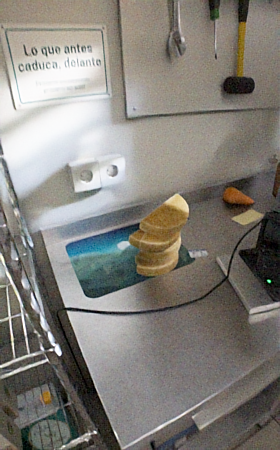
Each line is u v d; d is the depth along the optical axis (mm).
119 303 581
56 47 569
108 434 1059
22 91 580
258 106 937
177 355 463
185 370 435
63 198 765
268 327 502
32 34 534
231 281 608
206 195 1012
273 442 996
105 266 695
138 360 456
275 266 566
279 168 978
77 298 597
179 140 865
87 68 626
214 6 641
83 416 556
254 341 477
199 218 904
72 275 668
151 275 652
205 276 648
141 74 685
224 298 581
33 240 777
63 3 535
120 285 631
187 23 672
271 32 811
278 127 1066
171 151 871
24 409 750
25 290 337
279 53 868
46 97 613
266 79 895
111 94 688
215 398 404
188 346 478
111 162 740
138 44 642
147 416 369
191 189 972
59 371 443
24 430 715
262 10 757
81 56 605
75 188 723
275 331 492
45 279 859
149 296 597
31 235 767
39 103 612
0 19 497
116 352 472
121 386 413
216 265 683
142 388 409
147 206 903
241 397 471
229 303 567
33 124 631
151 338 498
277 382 854
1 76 546
